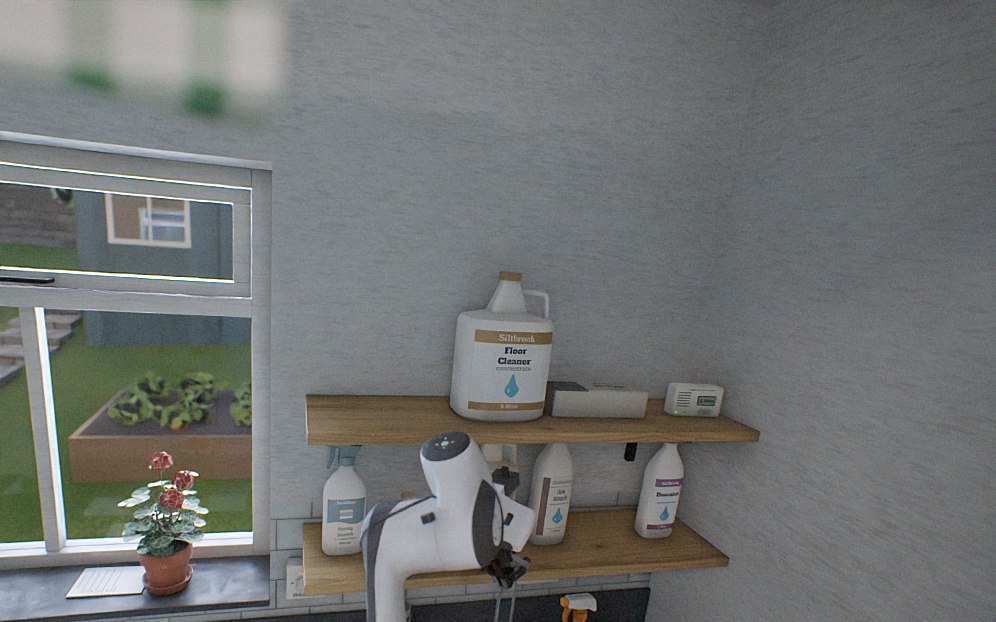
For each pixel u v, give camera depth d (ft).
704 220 4.195
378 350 3.896
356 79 3.410
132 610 3.930
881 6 3.168
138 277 3.970
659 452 4.192
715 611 4.250
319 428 3.218
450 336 3.987
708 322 4.371
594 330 4.233
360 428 3.273
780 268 3.733
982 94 2.706
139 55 0.493
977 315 2.686
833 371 3.357
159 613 3.980
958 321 2.757
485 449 3.803
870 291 3.158
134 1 0.485
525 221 3.886
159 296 3.997
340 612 4.364
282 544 4.123
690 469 4.540
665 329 4.370
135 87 0.497
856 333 3.228
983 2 2.725
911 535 2.940
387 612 2.158
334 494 3.597
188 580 4.208
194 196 3.912
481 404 3.523
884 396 3.074
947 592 2.790
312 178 3.503
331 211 3.581
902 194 3.015
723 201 4.188
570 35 3.624
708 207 4.174
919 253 2.927
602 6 3.622
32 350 3.936
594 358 4.297
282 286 3.636
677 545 4.218
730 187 4.170
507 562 2.892
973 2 2.763
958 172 2.779
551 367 4.234
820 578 3.422
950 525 2.777
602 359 4.315
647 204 4.057
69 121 3.143
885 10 3.146
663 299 4.295
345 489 3.611
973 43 2.752
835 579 3.331
